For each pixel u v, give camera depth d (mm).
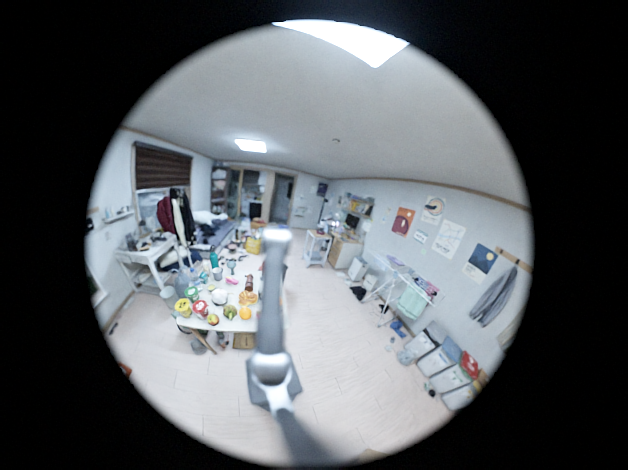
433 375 632
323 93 487
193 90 282
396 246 1906
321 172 3573
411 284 1170
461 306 774
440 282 1117
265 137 1407
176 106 356
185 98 321
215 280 846
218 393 457
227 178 3262
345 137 1083
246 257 2422
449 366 522
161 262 1134
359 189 2904
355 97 459
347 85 373
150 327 575
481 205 614
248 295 786
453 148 435
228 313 593
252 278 950
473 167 426
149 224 896
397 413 398
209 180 2937
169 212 1136
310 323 1433
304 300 1786
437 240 1216
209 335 902
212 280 840
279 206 5949
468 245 802
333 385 754
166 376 328
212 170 2884
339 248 2634
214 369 629
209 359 690
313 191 4510
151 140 616
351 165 2081
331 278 2451
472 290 689
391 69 173
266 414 431
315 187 4456
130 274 689
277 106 682
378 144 993
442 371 553
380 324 1487
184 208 1106
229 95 463
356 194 3024
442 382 460
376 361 993
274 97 560
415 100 285
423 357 867
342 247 2564
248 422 330
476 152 291
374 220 2441
